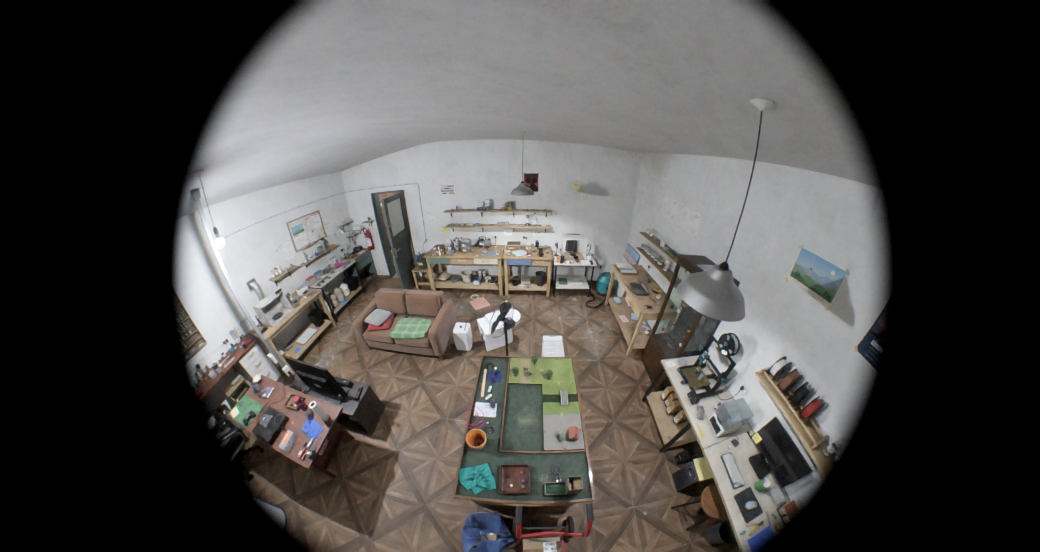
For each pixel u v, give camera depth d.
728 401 1.516
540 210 4.102
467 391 2.530
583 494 1.056
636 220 4.044
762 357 1.314
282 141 0.989
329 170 3.021
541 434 1.460
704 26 0.230
